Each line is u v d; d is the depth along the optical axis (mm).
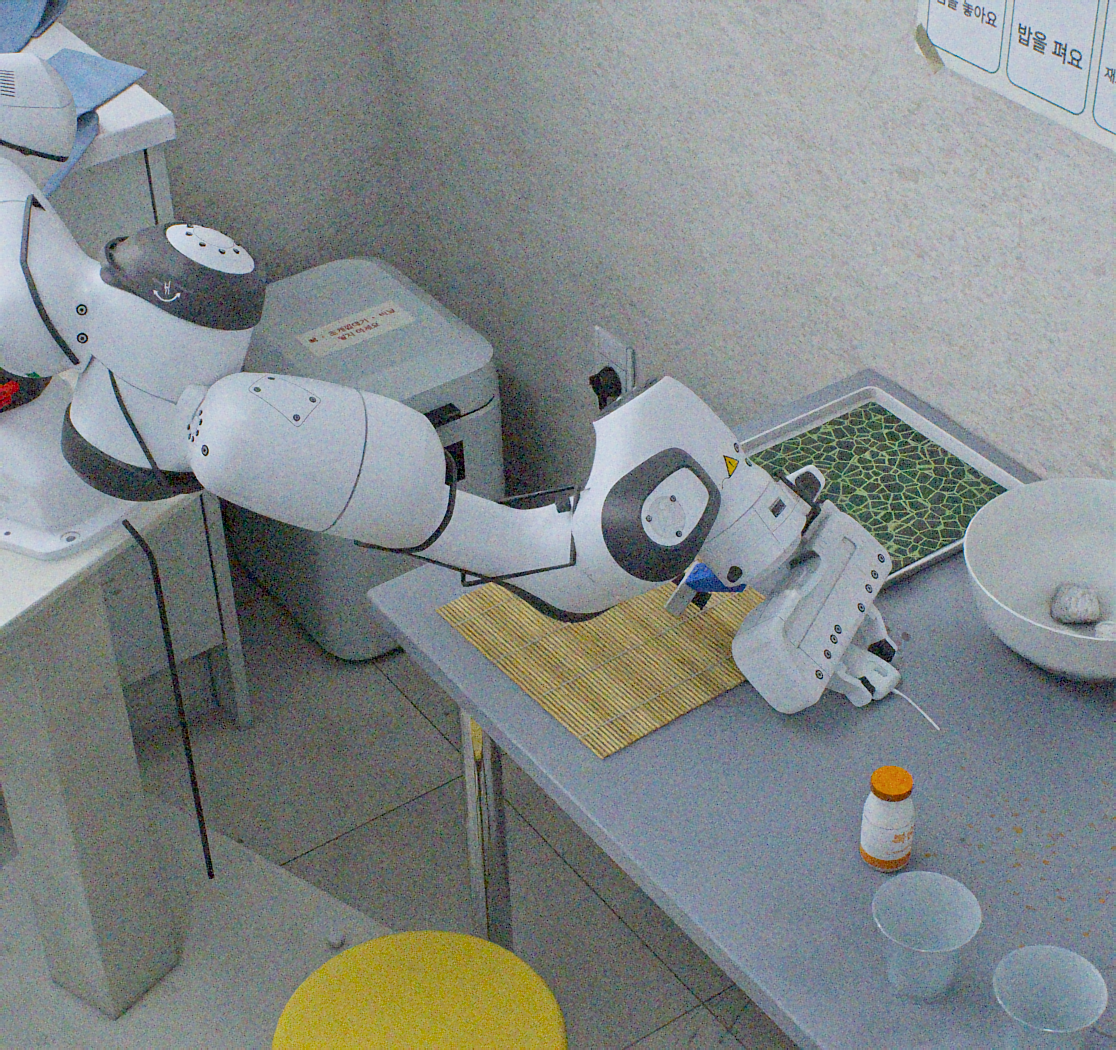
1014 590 1854
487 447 2689
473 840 2073
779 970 1561
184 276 1519
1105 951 1562
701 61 2240
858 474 2021
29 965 2390
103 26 2566
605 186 2495
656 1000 2329
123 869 2237
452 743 2662
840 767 1723
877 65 2005
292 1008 1884
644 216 2448
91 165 2116
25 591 1812
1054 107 1827
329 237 2918
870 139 2054
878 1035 1511
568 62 2461
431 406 2601
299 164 2829
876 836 1609
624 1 2318
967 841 1653
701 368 2468
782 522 1727
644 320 2535
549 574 1731
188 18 2626
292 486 1531
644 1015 2314
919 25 1932
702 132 2287
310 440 1526
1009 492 1844
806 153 2148
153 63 2630
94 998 2324
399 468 1556
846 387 2147
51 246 1566
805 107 2121
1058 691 1783
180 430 1561
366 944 1939
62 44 2275
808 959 1568
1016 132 1881
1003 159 1908
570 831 2534
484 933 2152
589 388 2712
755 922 1598
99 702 2108
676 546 1659
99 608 2058
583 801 1705
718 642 1845
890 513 1972
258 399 1522
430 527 1632
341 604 2702
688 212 2368
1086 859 1634
